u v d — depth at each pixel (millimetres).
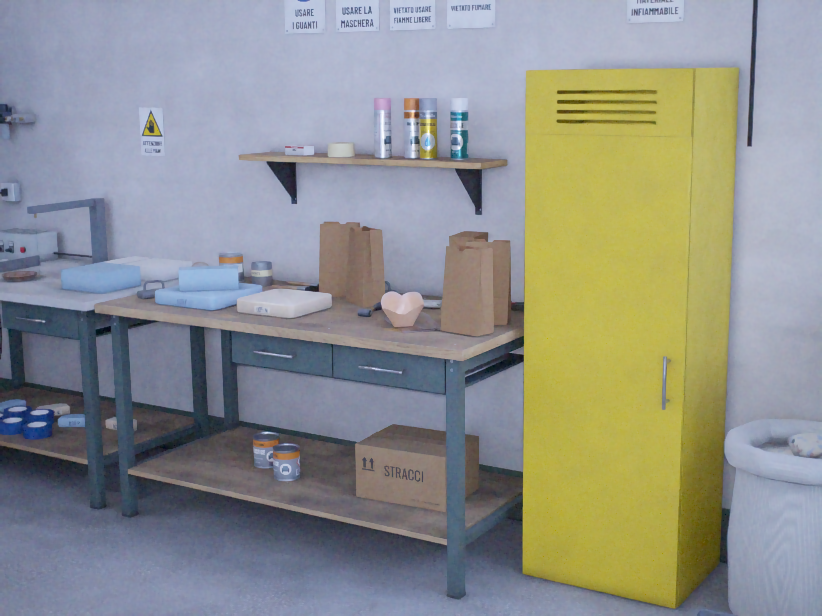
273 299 4389
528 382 4050
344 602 3990
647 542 3918
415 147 4524
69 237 5745
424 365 3916
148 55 5292
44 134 5717
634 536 3939
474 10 4421
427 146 4463
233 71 5059
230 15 5018
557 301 3943
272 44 4930
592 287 3869
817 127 3857
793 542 3515
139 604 3992
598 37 4192
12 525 4704
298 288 4824
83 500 4970
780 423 3831
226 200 5197
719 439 4133
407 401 4874
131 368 5673
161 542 4516
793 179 3923
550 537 4106
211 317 4334
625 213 3768
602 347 3886
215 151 5183
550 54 4296
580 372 3942
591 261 3856
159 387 5597
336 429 5089
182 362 5493
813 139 3869
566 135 3829
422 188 4669
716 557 4230
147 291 4713
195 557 4373
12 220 5936
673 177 3667
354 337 3995
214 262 5291
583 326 3909
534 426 4066
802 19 3826
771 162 3951
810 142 3876
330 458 4829
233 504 4904
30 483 5183
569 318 3930
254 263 4995
